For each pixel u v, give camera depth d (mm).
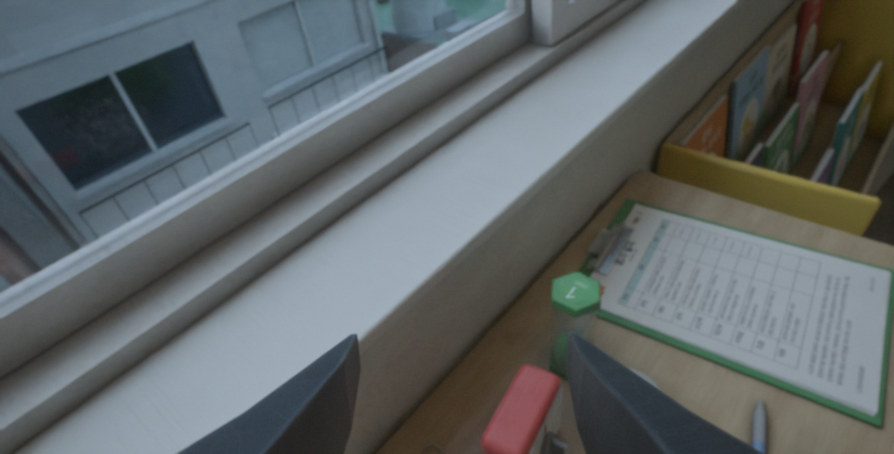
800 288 601
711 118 957
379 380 496
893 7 1311
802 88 1144
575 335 119
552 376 453
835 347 539
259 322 444
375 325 427
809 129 1301
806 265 625
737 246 662
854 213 720
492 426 425
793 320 569
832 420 488
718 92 973
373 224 525
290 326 436
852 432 478
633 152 805
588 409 106
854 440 472
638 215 730
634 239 695
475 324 608
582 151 656
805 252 641
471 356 592
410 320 498
